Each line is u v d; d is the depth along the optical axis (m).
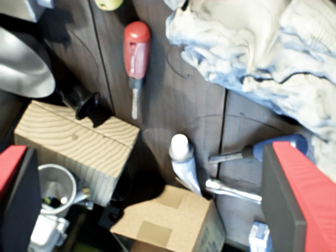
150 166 0.885
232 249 1.364
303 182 0.107
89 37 0.639
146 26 0.572
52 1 0.581
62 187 0.786
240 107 0.645
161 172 0.889
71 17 0.619
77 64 0.701
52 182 0.790
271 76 0.511
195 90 0.650
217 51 0.498
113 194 0.960
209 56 0.513
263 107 0.627
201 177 0.849
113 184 0.774
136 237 0.883
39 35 0.676
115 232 0.897
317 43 0.462
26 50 0.694
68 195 0.768
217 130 0.710
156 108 0.720
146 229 0.886
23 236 0.113
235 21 0.508
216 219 0.935
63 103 0.776
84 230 1.395
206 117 0.693
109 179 0.764
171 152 0.756
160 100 0.699
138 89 0.670
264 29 0.487
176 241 0.866
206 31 0.485
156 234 0.878
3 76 0.748
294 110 0.542
